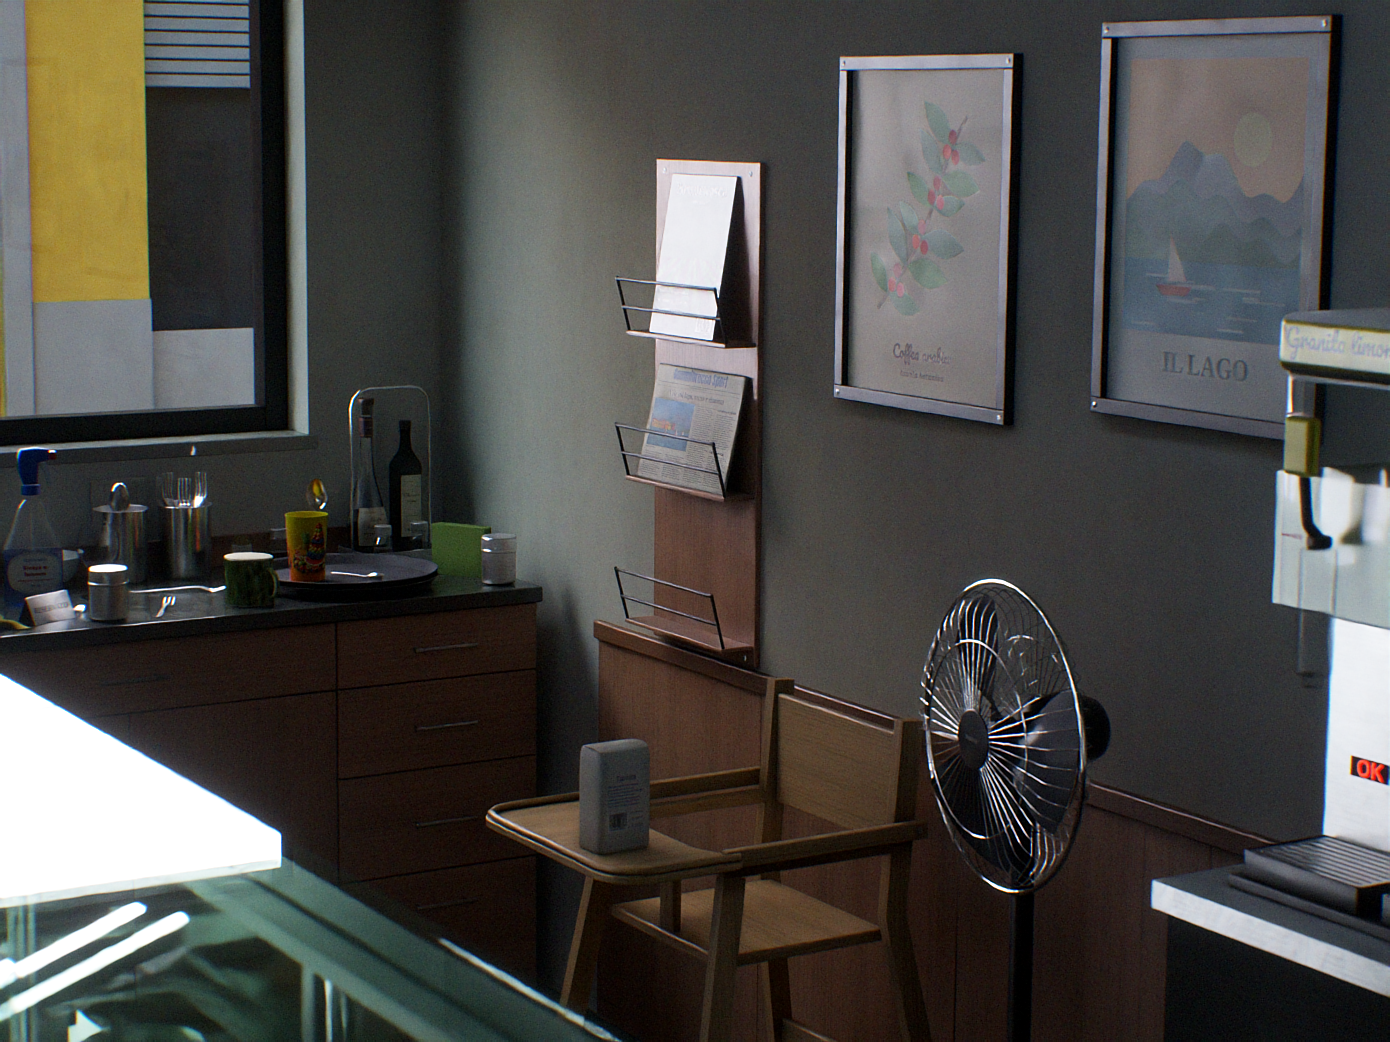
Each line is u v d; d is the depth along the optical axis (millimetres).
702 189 4749
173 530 5308
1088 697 3685
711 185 4725
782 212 4580
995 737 3580
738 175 4665
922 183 4229
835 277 4461
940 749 4273
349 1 5490
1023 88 4017
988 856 3716
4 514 5258
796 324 4567
